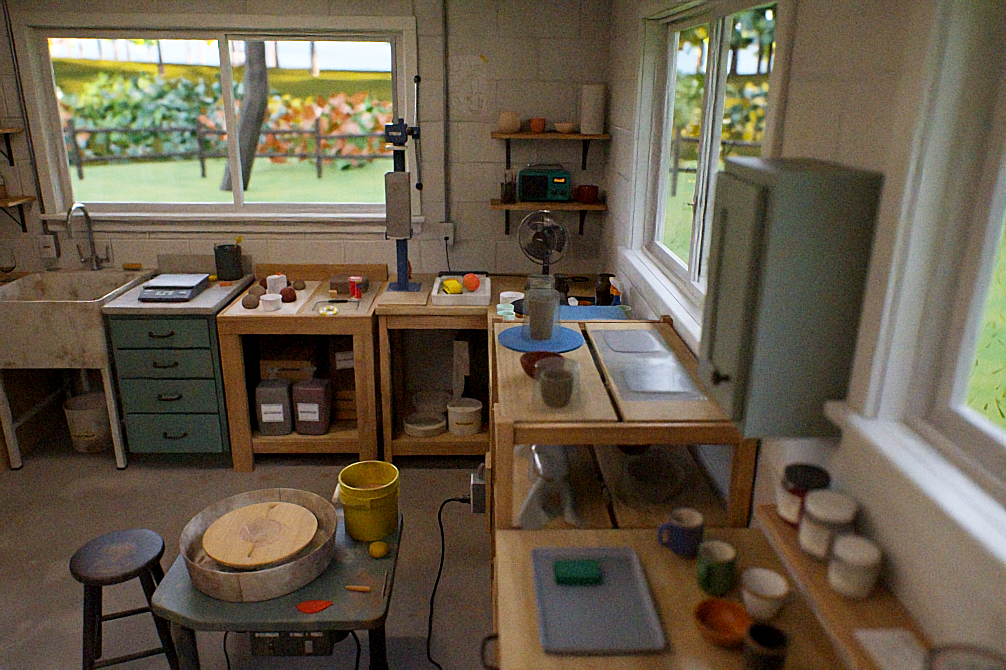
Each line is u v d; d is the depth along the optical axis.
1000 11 1.008
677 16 2.591
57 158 3.835
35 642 2.528
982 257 1.074
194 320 3.401
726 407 1.351
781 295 1.233
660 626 1.381
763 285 1.229
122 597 2.752
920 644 1.045
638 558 1.579
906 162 1.087
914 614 1.097
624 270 3.307
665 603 1.442
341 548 2.329
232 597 2.068
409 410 3.965
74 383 4.170
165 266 3.956
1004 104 1.026
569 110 3.783
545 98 3.761
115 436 3.597
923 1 1.045
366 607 2.068
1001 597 0.894
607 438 1.688
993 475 0.995
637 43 2.951
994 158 1.046
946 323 1.146
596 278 3.943
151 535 2.335
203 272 3.972
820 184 1.177
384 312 3.403
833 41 1.350
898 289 1.138
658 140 3.003
